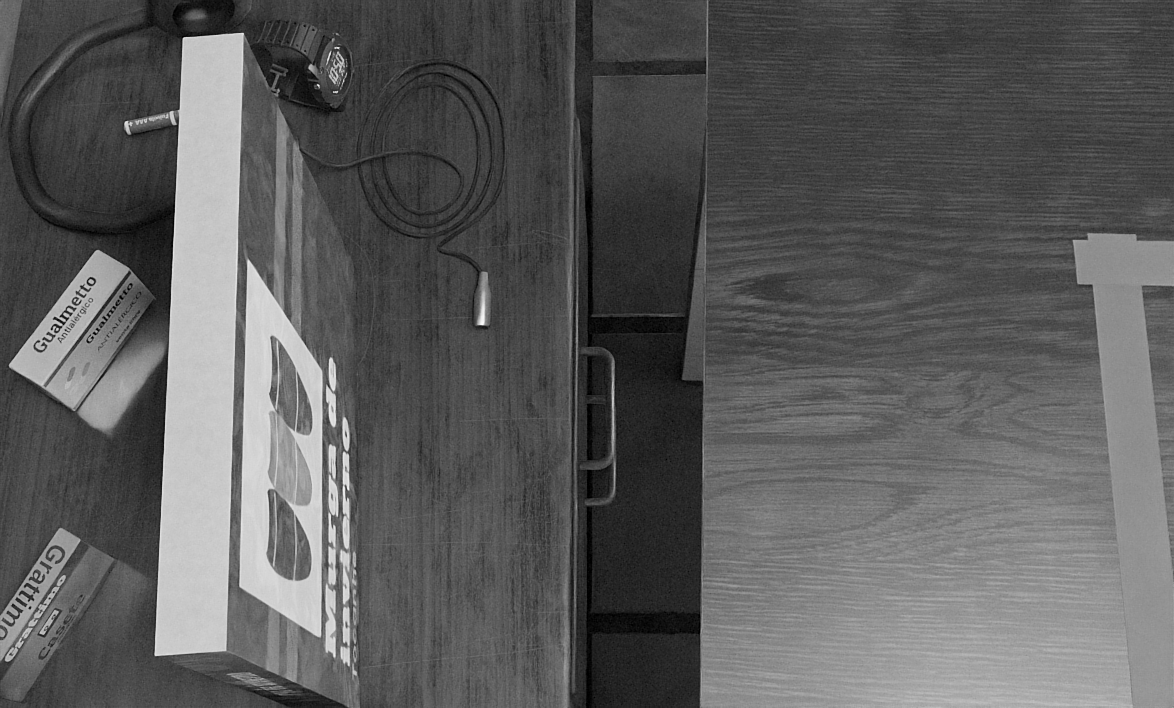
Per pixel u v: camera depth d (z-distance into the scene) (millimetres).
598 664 1520
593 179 1730
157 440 960
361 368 973
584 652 1341
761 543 770
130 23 1049
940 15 885
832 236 834
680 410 1619
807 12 889
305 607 754
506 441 950
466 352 974
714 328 816
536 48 1059
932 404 794
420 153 1026
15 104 1042
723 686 743
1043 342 805
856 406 796
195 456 626
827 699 739
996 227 831
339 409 894
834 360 806
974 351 804
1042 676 739
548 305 984
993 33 879
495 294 989
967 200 838
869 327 812
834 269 826
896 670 743
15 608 852
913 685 740
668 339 1651
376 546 928
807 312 817
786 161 853
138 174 1035
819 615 755
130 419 967
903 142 854
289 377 755
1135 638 744
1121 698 733
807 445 789
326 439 844
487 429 954
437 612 911
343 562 871
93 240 1017
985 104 861
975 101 862
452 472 944
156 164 1037
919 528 769
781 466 785
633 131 1751
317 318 843
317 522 801
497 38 1064
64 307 933
